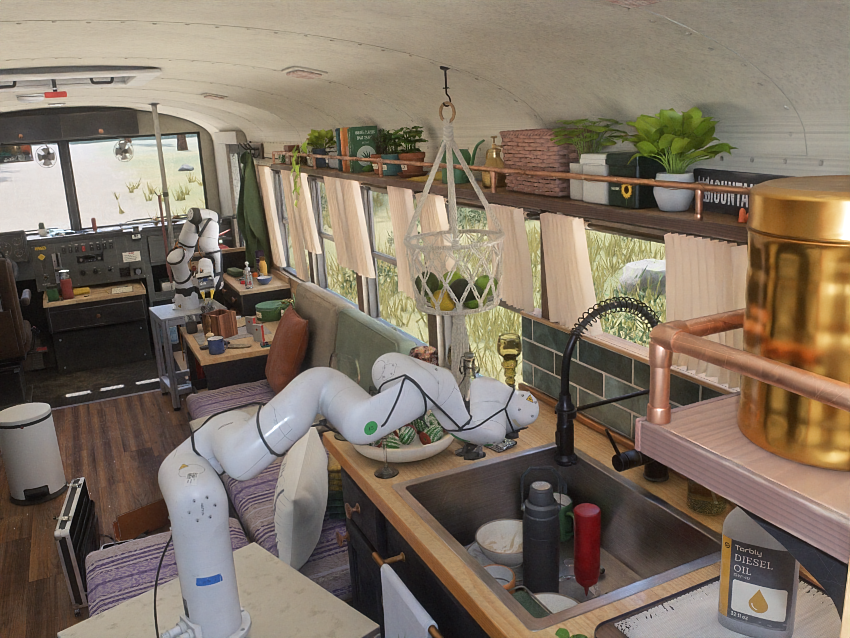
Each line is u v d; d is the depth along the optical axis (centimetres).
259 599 143.1
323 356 345.8
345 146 303.9
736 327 50.7
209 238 458.8
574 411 154.4
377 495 170.7
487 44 153.2
